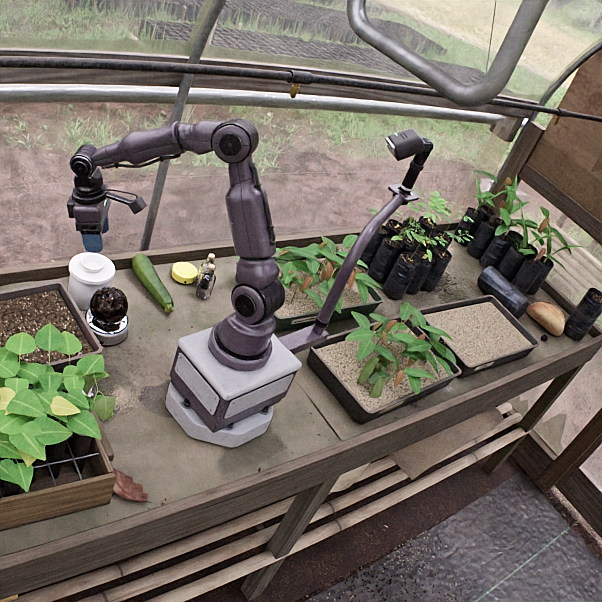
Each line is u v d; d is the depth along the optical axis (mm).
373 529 2218
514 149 2561
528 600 2161
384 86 1210
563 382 2296
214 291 1693
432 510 2375
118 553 1092
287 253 1735
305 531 2121
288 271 1677
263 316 1177
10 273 1429
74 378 1050
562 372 2098
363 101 1988
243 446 1326
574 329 2120
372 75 1867
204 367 1215
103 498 1081
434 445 2212
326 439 1420
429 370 1661
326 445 1405
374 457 1518
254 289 1163
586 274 4116
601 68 2197
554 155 2422
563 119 2363
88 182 1153
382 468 2073
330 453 1341
